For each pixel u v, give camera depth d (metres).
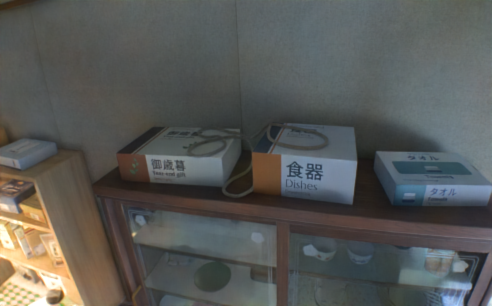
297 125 0.945
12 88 1.275
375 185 0.824
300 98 0.970
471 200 0.700
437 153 0.859
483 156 0.891
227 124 1.072
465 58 0.802
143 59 1.054
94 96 1.170
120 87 1.123
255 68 0.969
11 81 1.260
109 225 0.947
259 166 0.775
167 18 0.975
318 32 0.880
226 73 0.999
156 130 1.040
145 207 0.909
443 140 0.906
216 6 0.923
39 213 1.174
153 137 0.976
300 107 0.982
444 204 0.713
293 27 0.892
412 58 0.842
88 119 1.223
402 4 0.794
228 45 0.961
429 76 0.848
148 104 1.121
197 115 1.088
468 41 0.783
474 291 0.716
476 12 0.749
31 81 1.228
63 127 1.278
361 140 0.974
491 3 0.729
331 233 0.752
